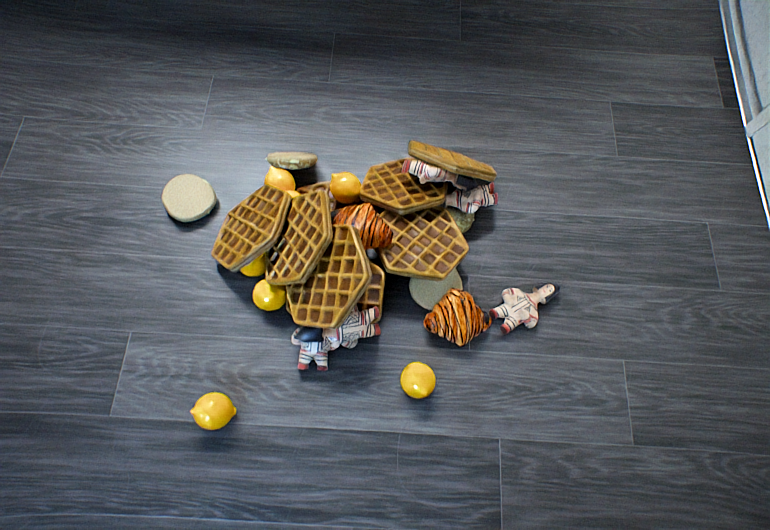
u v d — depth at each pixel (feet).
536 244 3.327
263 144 3.538
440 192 3.119
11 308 3.045
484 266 3.255
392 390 2.943
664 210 3.456
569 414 2.930
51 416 2.828
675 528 2.730
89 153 3.461
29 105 3.585
